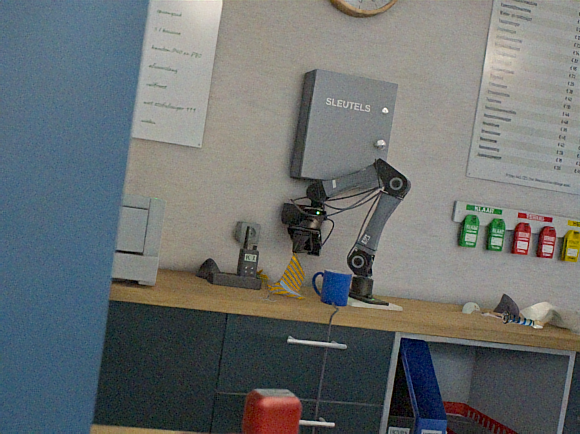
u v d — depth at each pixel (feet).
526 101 7.005
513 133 7.002
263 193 6.574
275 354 5.222
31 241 0.873
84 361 0.934
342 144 6.374
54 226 0.888
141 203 4.997
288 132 6.579
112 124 0.917
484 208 6.955
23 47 0.839
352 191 6.739
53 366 0.910
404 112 6.784
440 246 6.954
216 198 6.493
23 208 0.862
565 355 5.754
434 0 6.763
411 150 6.825
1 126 0.835
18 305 0.873
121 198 0.937
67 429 0.932
